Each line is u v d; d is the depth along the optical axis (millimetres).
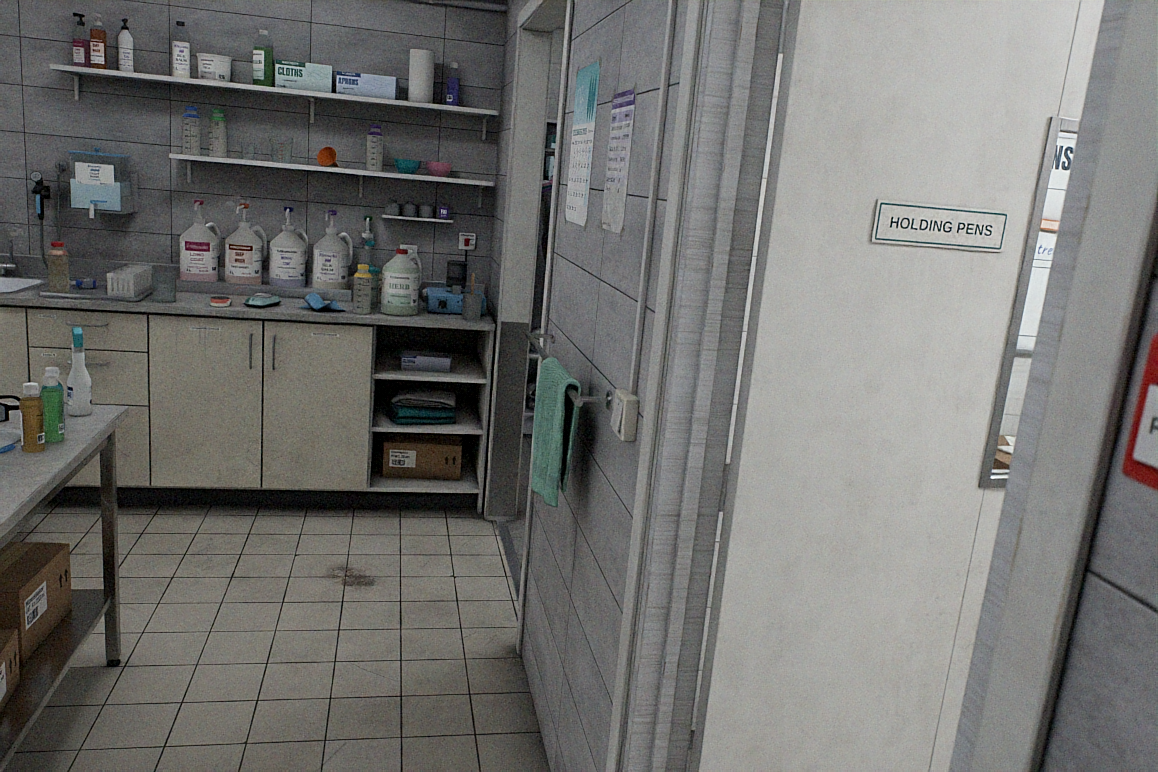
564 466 2125
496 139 4411
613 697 1834
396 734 2551
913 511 1678
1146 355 578
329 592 3338
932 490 1677
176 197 4194
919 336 1593
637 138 1834
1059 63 1534
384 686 2777
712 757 1698
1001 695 681
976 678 730
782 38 1446
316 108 4222
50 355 3689
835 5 1415
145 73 4051
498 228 4228
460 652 3010
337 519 4011
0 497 1913
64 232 4137
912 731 1803
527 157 3814
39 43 3944
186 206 4212
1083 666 619
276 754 2420
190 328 3769
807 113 1445
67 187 4097
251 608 3171
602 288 2083
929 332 1596
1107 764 595
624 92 1950
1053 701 640
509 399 4044
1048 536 640
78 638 2443
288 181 4272
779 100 1459
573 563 2269
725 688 1668
